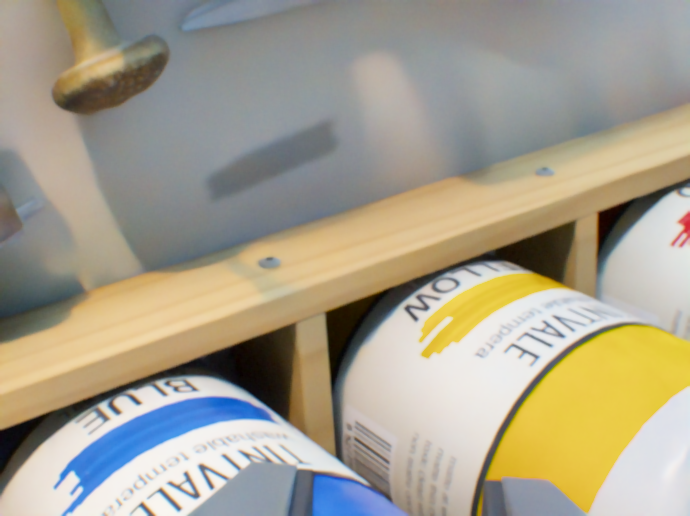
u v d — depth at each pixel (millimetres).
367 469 401
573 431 332
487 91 464
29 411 327
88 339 348
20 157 354
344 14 411
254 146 405
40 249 368
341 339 415
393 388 388
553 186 448
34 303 372
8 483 337
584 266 456
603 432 326
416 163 453
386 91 433
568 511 114
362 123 431
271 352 399
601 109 509
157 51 336
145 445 318
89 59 336
